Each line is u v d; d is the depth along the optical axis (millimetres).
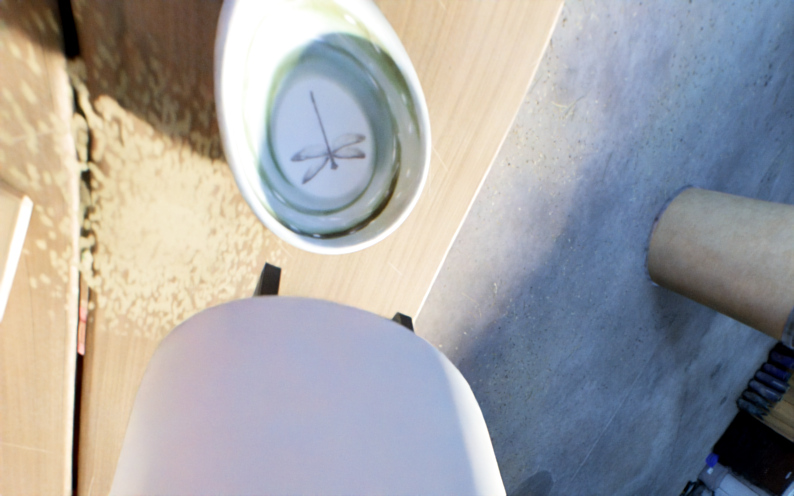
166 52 135
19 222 129
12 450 177
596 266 1468
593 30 922
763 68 1313
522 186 1090
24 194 134
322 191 182
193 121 147
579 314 1588
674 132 1257
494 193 1058
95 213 147
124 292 167
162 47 134
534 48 199
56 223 143
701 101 1241
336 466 53
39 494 195
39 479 191
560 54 910
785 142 1639
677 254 1455
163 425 53
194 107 145
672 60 1092
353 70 157
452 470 66
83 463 200
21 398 168
